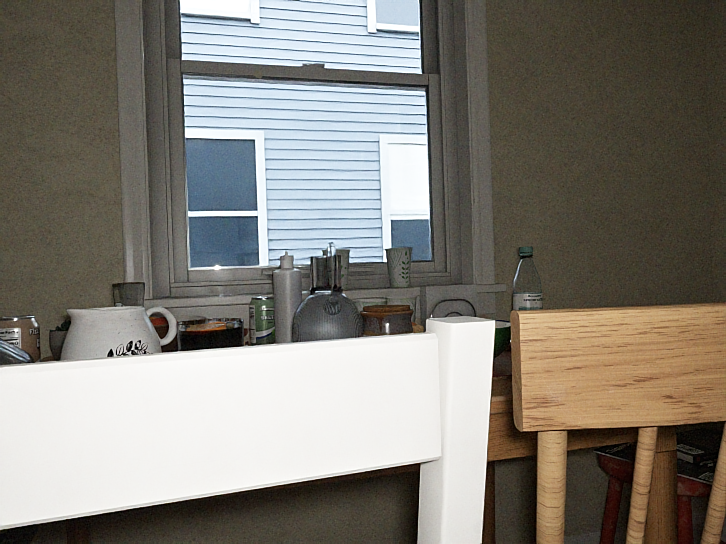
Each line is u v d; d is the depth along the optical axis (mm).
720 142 1763
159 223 1445
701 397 391
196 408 279
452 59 1657
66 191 1321
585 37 1688
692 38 1790
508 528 1618
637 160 1735
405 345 316
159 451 273
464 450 322
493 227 1590
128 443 269
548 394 386
